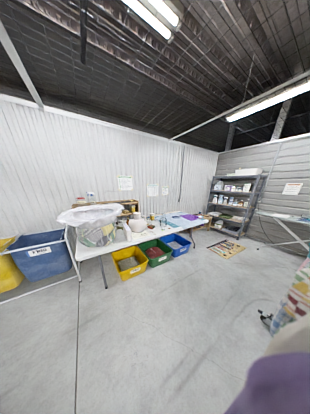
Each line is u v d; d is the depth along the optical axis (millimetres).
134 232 1365
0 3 847
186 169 2235
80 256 919
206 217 2574
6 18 876
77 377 675
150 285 1281
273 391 172
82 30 808
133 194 1797
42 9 918
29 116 1016
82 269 1509
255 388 201
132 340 834
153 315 992
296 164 1727
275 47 1194
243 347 802
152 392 628
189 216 1977
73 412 572
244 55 1271
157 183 1974
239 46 1187
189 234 2552
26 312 1009
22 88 1012
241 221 2220
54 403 595
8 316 978
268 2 897
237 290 1228
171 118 1848
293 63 1352
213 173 2771
